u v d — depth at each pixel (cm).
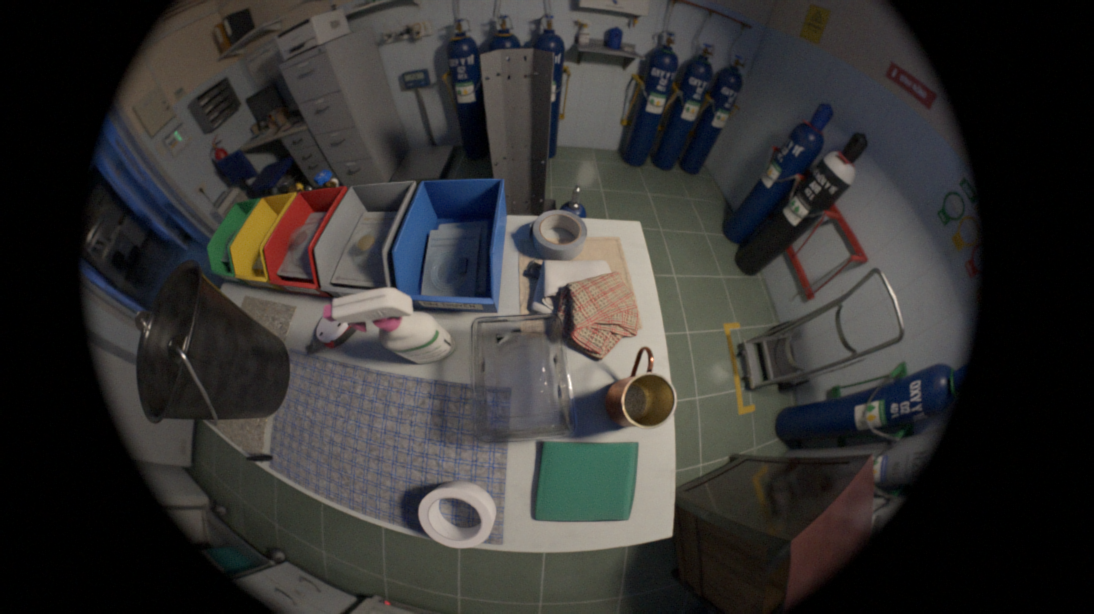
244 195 151.8
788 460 54.0
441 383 39.4
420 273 51.0
